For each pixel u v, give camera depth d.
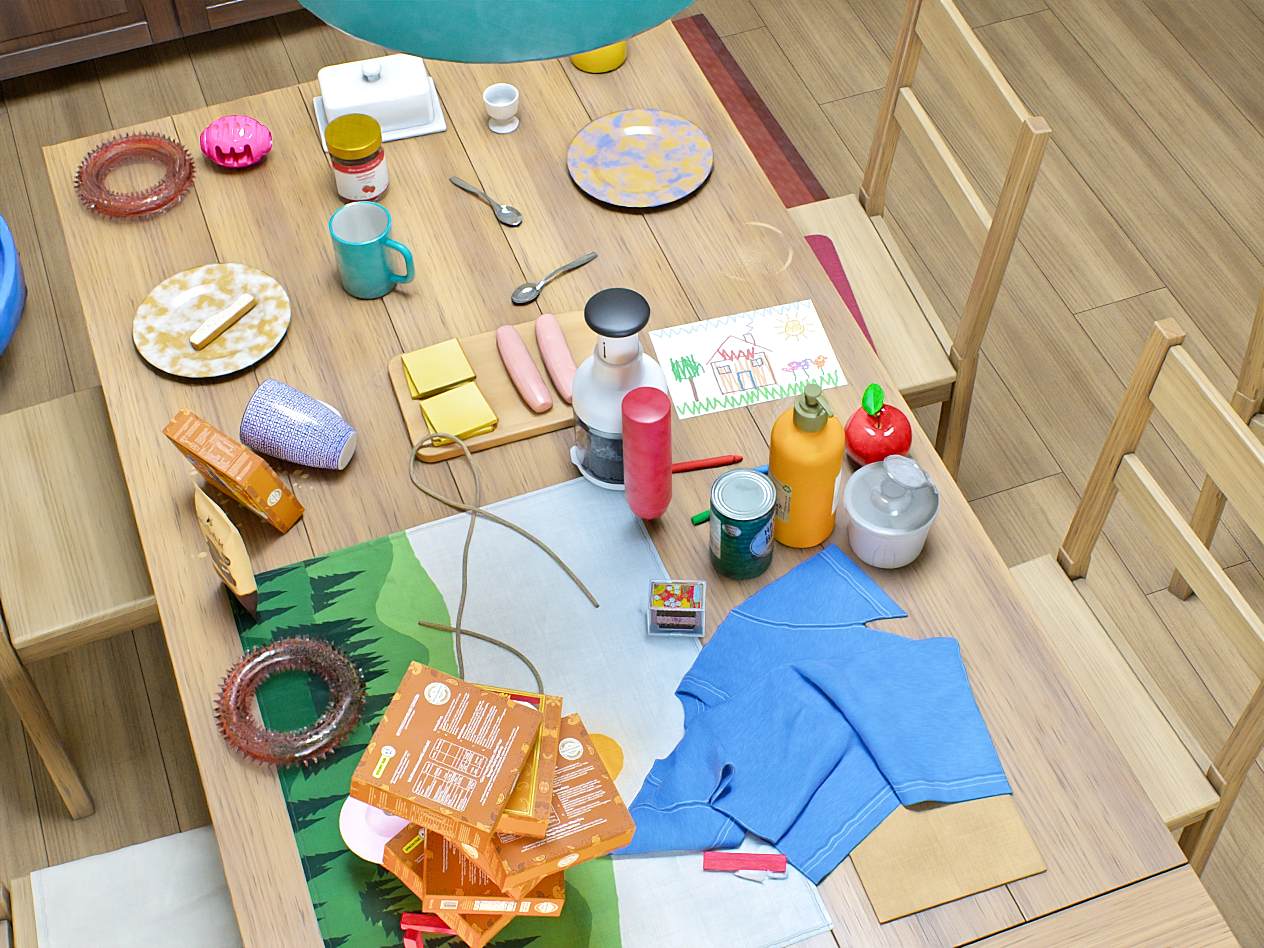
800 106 3.739
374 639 2.051
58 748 2.623
